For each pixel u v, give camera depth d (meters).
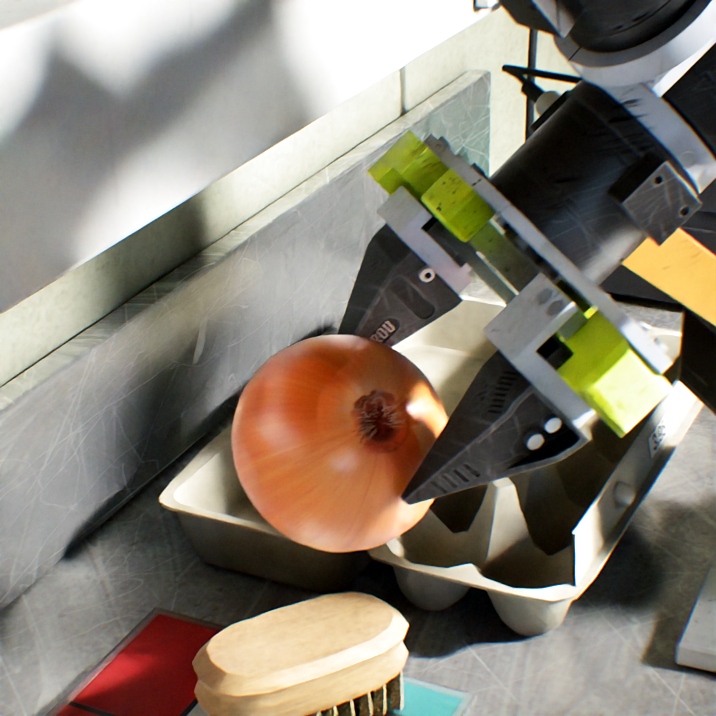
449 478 0.529
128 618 0.752
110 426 0.821
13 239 0.626
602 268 0.540
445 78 1.213
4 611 0.761
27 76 0.617
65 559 0.802
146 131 0.701
